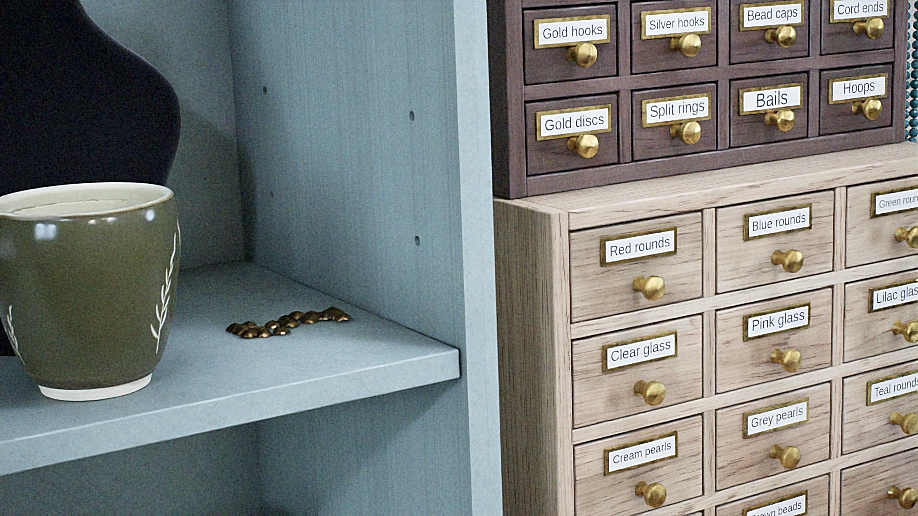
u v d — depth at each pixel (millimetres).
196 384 694
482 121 717
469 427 743
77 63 762
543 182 890
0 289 658
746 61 959
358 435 854
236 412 678
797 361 933
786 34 950
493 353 743
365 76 784
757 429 946
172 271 678
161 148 788
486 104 716
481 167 721
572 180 901
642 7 908
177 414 663
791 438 966
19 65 750
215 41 929
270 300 849
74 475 928
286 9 856
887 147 1026
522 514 909
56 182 756
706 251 902
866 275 977
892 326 998
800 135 994
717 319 916
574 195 888
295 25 849
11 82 749
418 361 725
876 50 1018
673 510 923
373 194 796
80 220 639
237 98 936
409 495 810
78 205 719
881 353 1001
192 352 748
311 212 866
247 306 837
